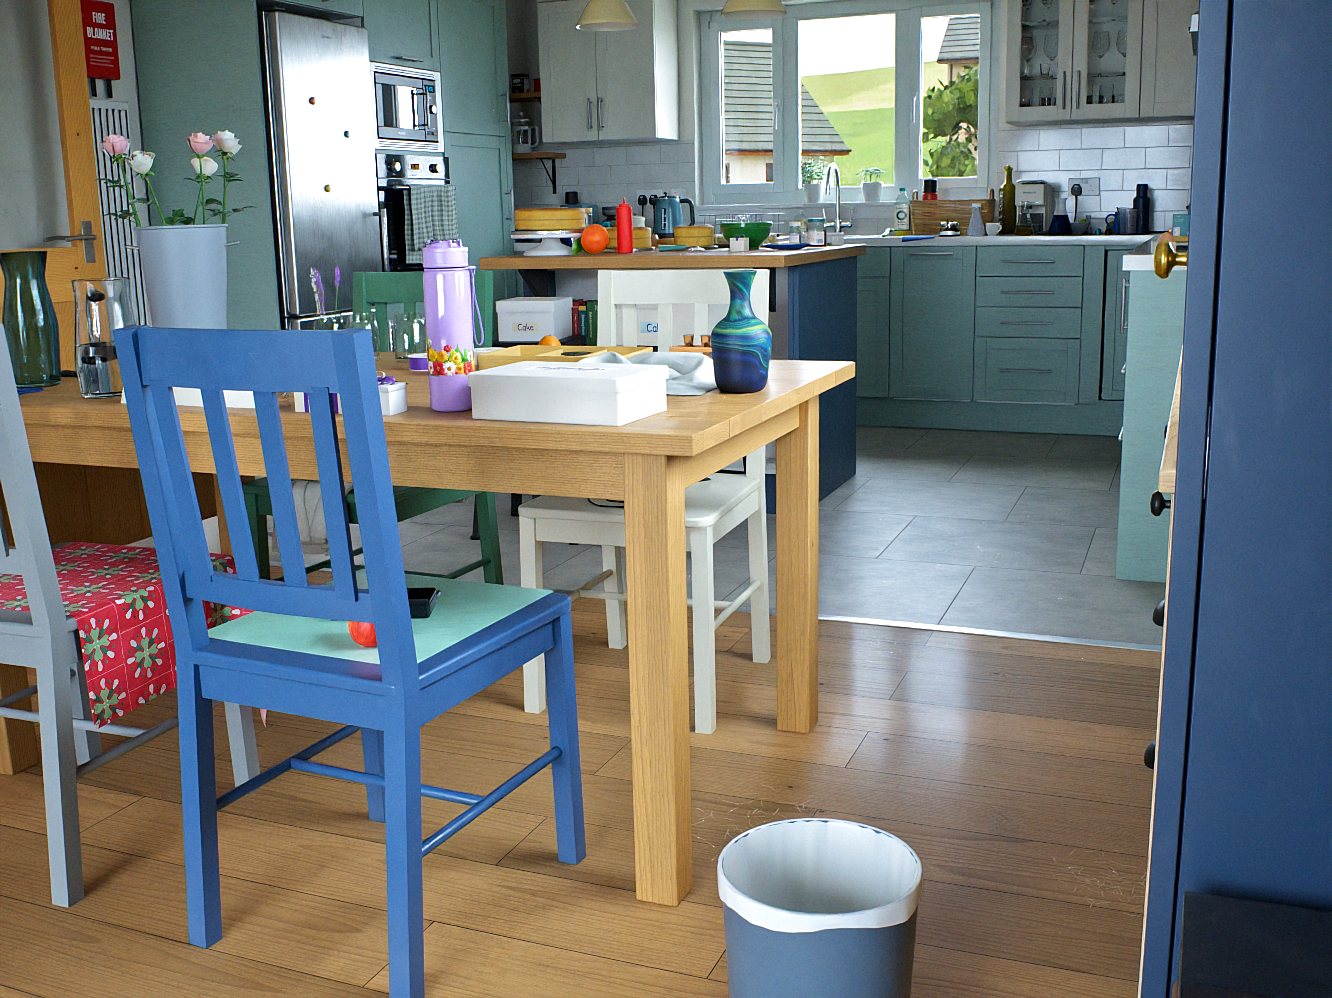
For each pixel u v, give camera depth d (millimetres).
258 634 1929
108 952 1919
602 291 3065
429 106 6027
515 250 6886
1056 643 3191
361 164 5484
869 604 3546
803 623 2633
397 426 1975
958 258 6051
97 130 4903
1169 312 3524
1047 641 3207
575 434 1863
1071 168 6336
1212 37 763
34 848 2248
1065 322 5927
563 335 4324
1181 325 3519
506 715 2820
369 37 5580
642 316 4005
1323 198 757
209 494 3220
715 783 2459
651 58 6673
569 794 2134
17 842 2271
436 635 1907
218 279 2835
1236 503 810
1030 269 5938
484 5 6452
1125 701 2806
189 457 2233
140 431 1773
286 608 1750
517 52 7323
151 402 1765
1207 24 763
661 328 3050
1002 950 1876
